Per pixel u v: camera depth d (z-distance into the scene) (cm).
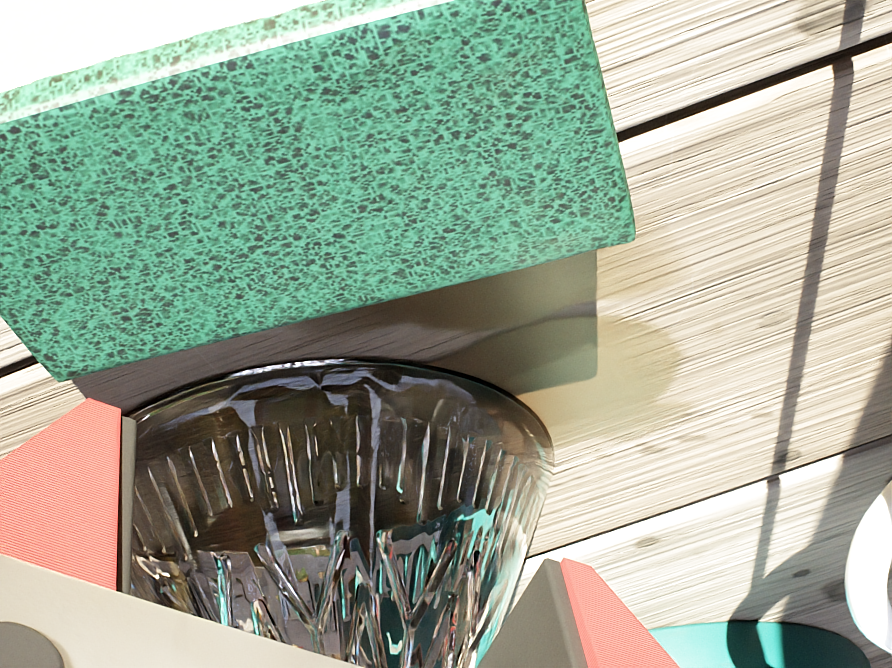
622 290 36.7
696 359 39.5
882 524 33.7
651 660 18.3
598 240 29.5
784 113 32.7
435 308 36.1
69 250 27.3
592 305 37.0
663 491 44.5
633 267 36.1
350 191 27.3
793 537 48.1
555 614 18.6
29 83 24.8
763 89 32.4
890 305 38.9
